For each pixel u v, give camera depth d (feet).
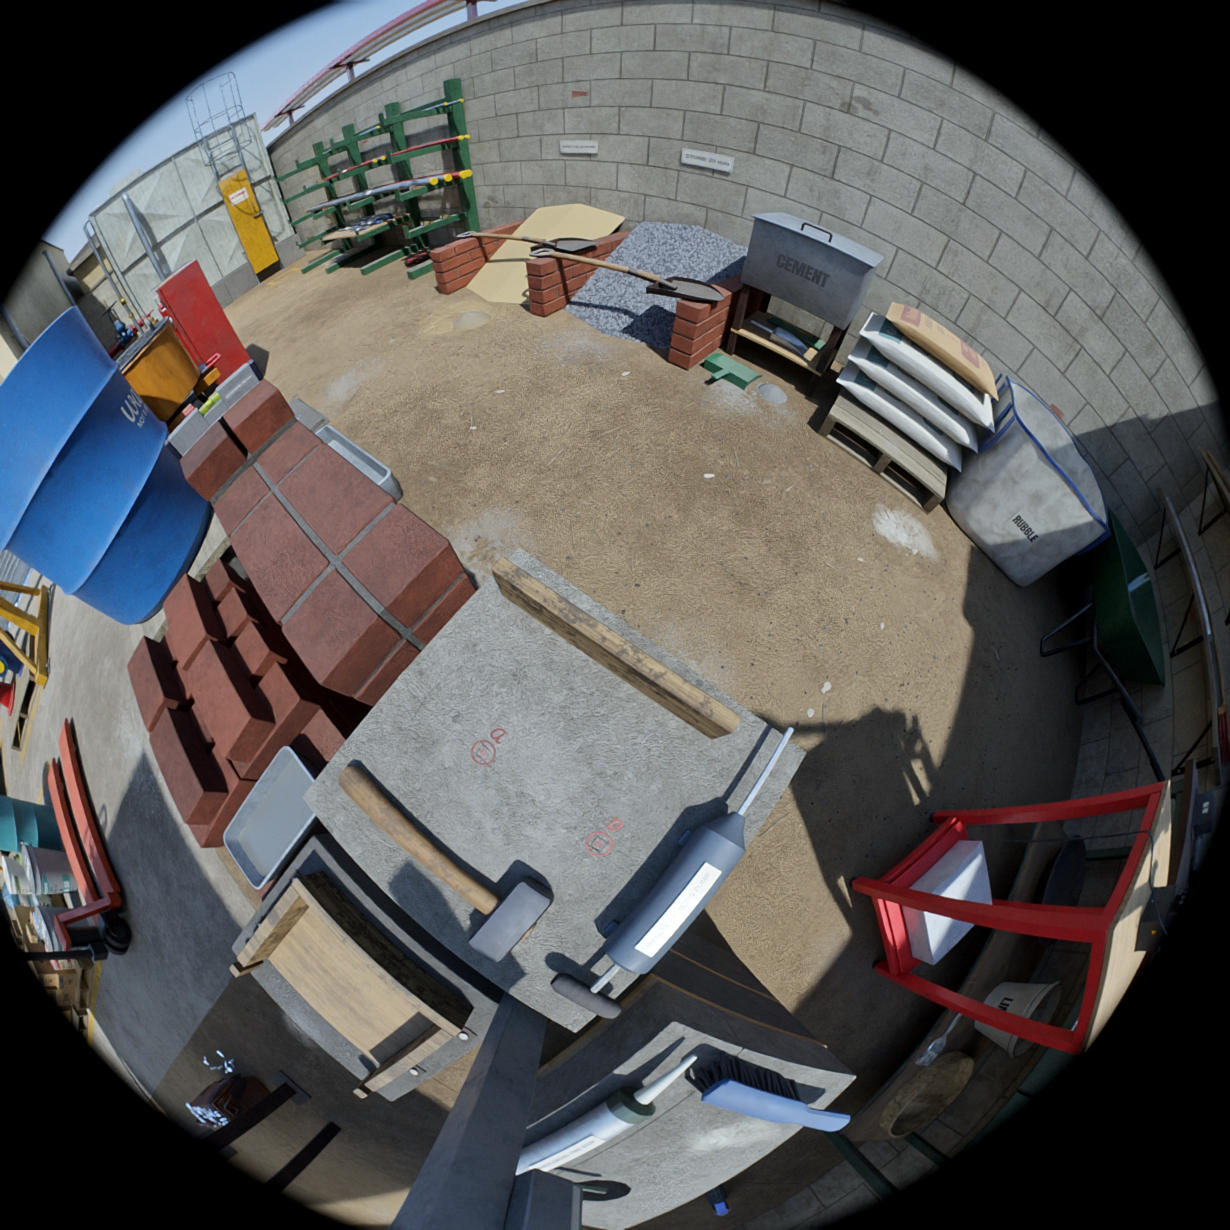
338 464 1.703
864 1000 2.132
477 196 6.445
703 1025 1.006
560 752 1.406
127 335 7.362
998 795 2.875
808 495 4.404
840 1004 2.164
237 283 9.292
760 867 2.889
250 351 6.696
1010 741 3.119
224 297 9.244
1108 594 2.267
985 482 3.557
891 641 3.682
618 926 1.085
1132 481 2.043
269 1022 1.823
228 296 9.387
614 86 2.752
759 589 3.909
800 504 4.344
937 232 2.481
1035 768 2.918
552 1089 0.919
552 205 6.033
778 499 4.361
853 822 2.985
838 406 4.556
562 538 4.119
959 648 3.630
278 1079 1.341
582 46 1.896
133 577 1.837
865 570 4.015
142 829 2.550
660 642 3.699
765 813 1.304
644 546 4.085
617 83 2.669
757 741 1.412
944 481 4.112
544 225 6.033
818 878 2.799
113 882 1.904
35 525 0.787
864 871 2.774
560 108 3.522
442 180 5.239
